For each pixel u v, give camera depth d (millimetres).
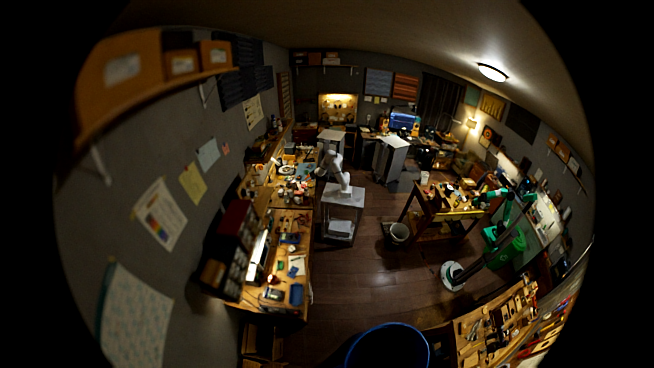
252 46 1071
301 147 2556
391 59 2491
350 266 1984
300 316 898
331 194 1788
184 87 546
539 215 1071
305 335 1347
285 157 2301
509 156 2012
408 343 872
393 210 2690
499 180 2154
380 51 2217
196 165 767
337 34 1277
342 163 3419
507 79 670
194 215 758
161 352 236
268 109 1859
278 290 1033
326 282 1828
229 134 1093
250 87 1238
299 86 2999
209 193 906
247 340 987
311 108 3335
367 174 3445
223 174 1064
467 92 2559
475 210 1513
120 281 210
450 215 1505
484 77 1213
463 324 643
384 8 482
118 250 244
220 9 346
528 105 881
